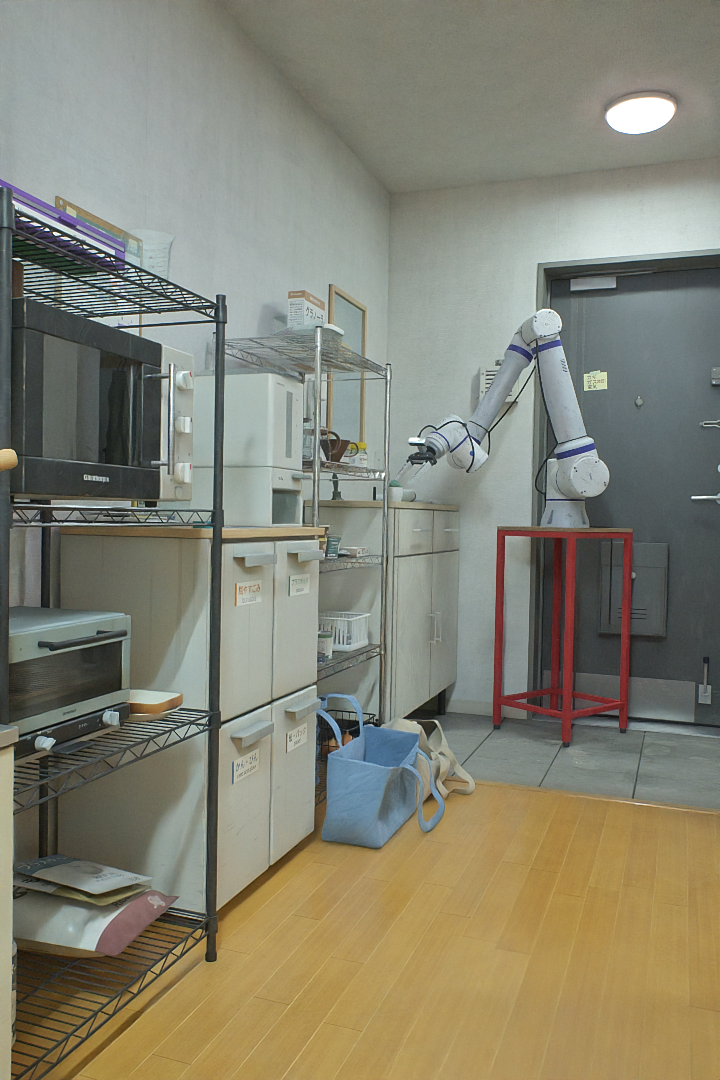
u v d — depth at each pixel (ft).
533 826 8.392
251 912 6.462
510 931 6.243
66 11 6.460
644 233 12.215
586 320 12.998
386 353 13.538
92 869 5.538
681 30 8.838
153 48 7.508
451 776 9.922
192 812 6.111
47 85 6.293
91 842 6.412
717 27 8.772
